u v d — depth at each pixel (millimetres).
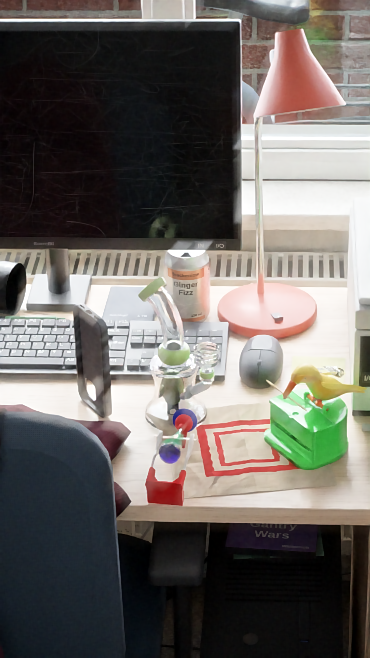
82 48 2161
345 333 2487
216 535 2582
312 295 2590
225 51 2151
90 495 1890
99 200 2267
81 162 2241
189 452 2148
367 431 2260
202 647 2359
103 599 1988
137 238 2293
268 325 2477
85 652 2037
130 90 2186
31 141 2231
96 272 2830
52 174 2253
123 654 2052
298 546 2506
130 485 2165
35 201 2274
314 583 2476
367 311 2208
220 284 2731
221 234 2281
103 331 2228
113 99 2194
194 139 2214
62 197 2269
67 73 2180
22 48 2167
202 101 2187
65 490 1886
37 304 2563
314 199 2744
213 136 2211
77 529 1920
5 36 2160
